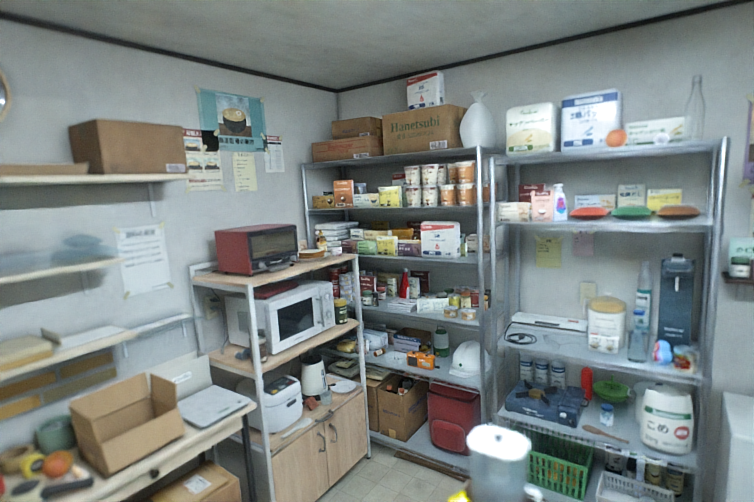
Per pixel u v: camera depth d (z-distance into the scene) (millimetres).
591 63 2027
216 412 1724
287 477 2050
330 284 2333
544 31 1959
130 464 1459
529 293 2383
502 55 2241
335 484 2419
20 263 1525
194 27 1674
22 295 1534
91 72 1682
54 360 1439
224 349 2157
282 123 2515
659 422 1746
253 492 1888
